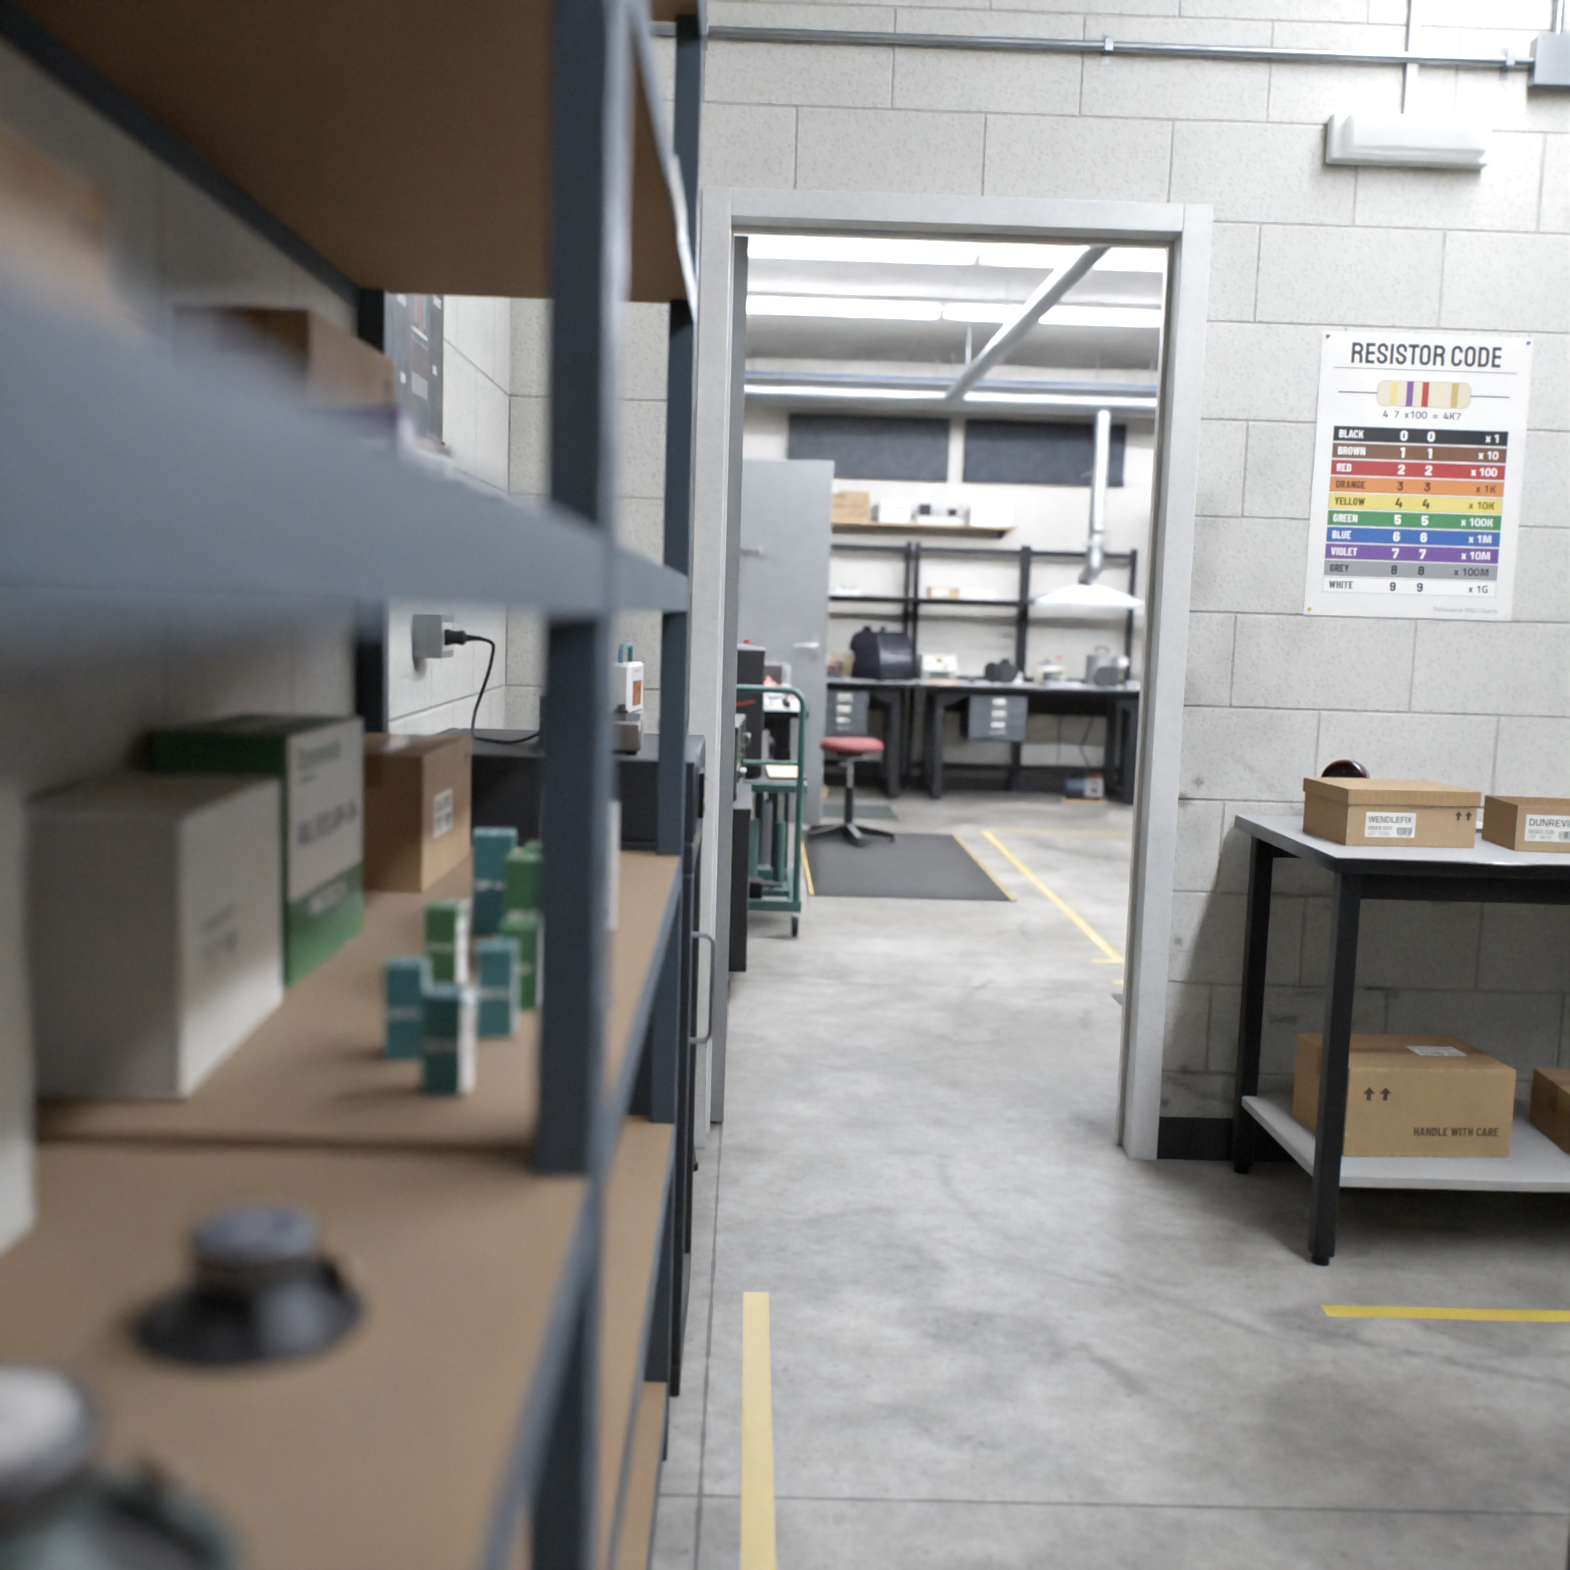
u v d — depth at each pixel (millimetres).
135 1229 835
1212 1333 2697
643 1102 2299
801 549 8736
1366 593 3429
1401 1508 2178
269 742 1335
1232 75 3310
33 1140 984
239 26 1119
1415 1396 2498
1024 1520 2121
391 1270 795
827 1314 2723
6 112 1099
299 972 1384
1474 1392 2517
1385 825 3018
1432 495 3408
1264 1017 3532
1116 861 7926
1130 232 3358
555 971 917
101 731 1292
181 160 1410
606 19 860
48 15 1109
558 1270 802
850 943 5770
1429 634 3444
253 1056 1154
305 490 296
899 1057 4311
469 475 465
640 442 3375
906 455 10571
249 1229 727
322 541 308
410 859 1811
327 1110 1038
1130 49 3278
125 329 209
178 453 230
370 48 1155
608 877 977
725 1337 2625
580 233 872
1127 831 9063
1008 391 9904
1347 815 3011
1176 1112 3553
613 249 888
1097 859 7972
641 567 1203
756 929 5969
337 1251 815
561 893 912
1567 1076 3266
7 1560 482
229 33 1134
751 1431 2327
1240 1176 3467
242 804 1180
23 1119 826
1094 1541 2078
